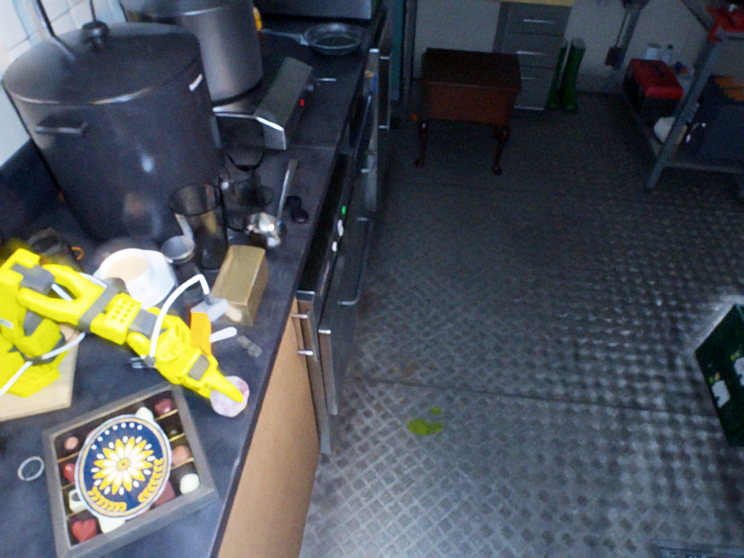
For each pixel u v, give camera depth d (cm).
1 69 90.6
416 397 179.9
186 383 64.9
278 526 104.7
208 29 102.6
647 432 171.2
